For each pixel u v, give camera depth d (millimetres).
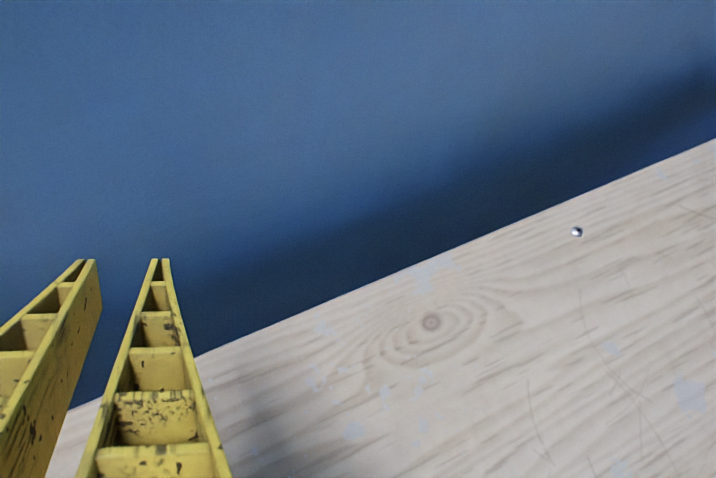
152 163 232
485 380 330
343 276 475
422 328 337
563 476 317
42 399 112
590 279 361
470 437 318
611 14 292
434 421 319
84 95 186
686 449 331
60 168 211
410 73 258
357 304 337
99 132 204
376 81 252
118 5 163
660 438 331
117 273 299
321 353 324
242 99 223
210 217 291
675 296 364
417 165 348
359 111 267
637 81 387
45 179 213
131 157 223
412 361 329
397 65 248
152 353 115
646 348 349
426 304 342
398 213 404
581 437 326
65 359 125
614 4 285
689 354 351
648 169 395
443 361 331
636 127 475
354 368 324
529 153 416
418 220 436
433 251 529
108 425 100
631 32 320
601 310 354
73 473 289
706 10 338
